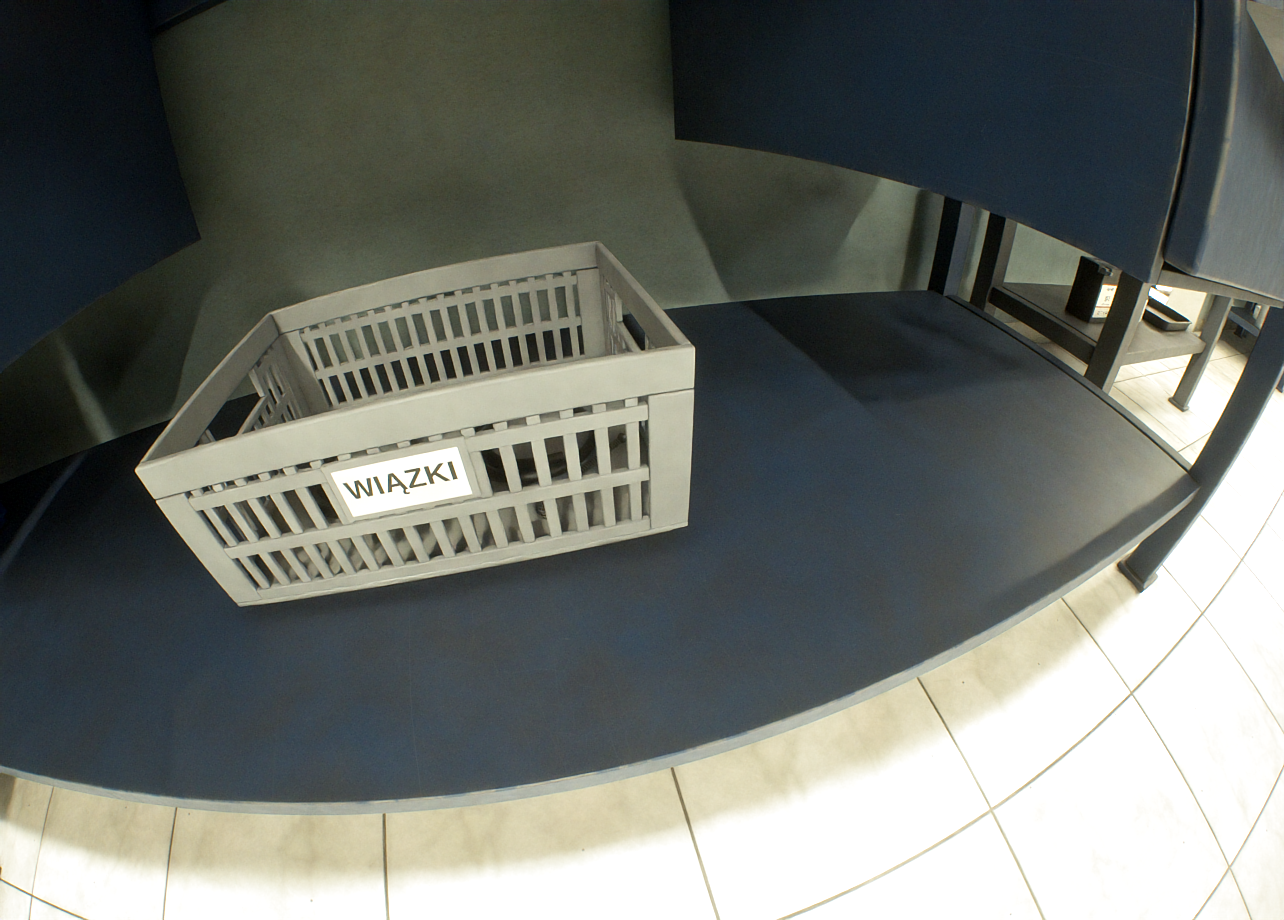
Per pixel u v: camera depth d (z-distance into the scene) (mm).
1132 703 355
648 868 354
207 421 336
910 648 297
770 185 736
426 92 546
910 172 230
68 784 207
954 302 799
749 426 513
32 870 217
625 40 552
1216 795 213
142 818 336
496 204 678
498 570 386
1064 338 684
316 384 538
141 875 281
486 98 573
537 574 381
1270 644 301
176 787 228
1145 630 420
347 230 643
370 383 663
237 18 385
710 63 415
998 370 589
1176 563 482
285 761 258
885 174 251
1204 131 63
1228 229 79
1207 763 249
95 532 448
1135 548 528
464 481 316
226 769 246
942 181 209
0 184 159
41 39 140
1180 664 362
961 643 292
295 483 287
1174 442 714
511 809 403
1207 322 666
